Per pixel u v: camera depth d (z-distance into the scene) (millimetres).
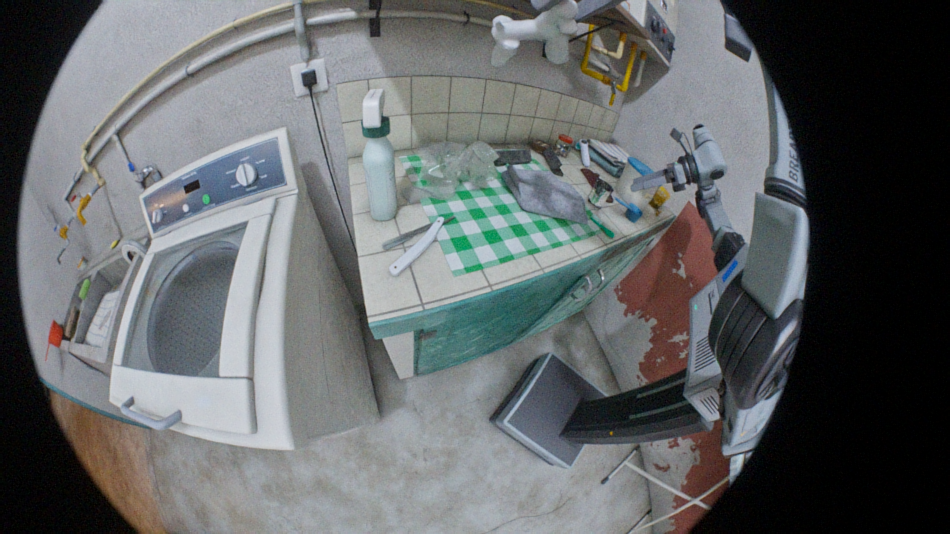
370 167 337
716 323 52
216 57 250
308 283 442
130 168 261
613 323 921
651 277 669
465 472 667
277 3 230
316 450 717
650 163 577
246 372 205
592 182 544
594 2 73
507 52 175
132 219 401
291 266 360
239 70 318
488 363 1029
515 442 741
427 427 830
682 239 482
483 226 417
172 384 161
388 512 525
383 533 435
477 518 482
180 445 479
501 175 533
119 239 393
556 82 532
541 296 517
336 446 745
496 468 663
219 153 376
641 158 617
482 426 818
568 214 426
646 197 444
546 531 332
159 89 210
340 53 383
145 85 180
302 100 444
